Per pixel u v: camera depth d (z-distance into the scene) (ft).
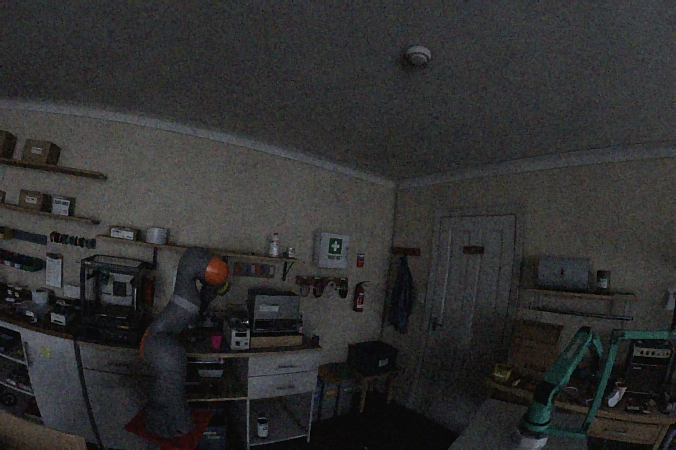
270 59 3.524
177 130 5.841
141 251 5.402
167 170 5.763
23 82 2.481
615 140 3.191
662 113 1.658
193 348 4.430
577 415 2.200
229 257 6.624
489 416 2.904
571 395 2.717
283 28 2.839
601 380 1.610
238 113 5.416
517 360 4.178
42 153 3.420
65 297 4.165
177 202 5.916
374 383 9.122
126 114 5.005
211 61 3.514
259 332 5.359
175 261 5.866
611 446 1.758
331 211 8.306
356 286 8.778
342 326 8.475
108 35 2.377
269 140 6.934
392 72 3.585
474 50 2.688
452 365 6.685
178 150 5.899
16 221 3.344
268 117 5.574
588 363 3.422
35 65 2.220
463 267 7.071
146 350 2.624
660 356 1.548
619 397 1.935
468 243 7.062
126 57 3.029
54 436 0.757
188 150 6.040
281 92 4.501
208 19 2.567
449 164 7.084
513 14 1.870
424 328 7.792
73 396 2.834
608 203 3.711
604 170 3.797
